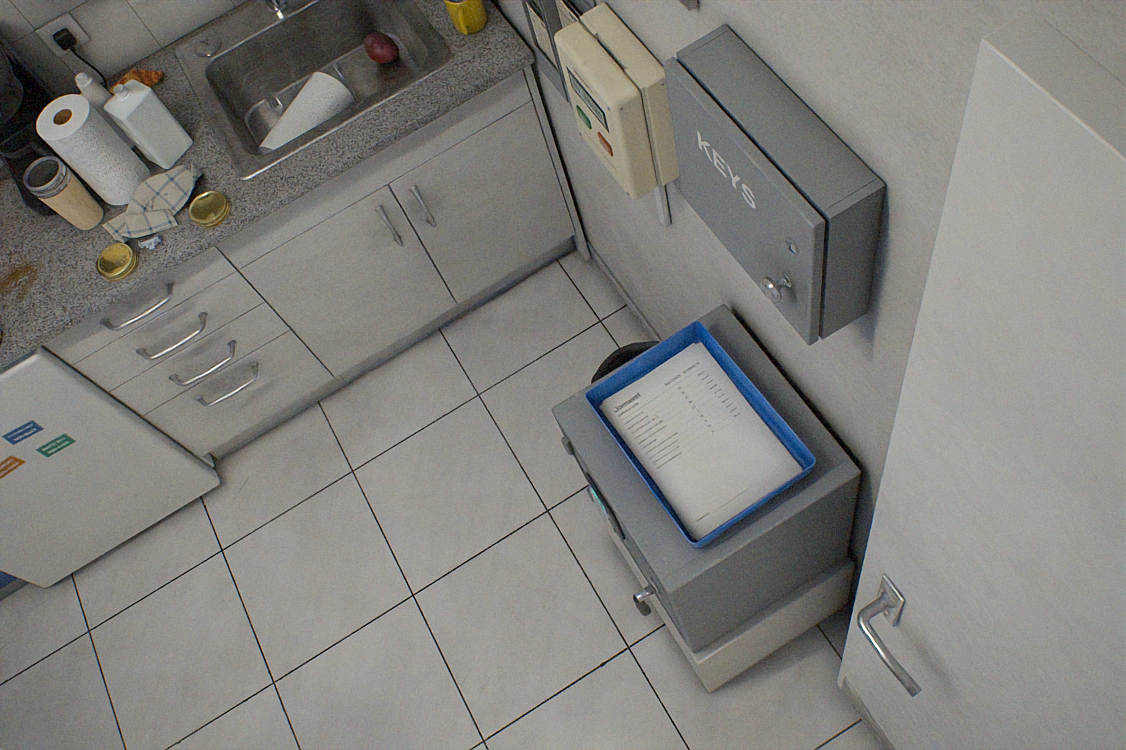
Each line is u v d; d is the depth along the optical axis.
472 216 2.614
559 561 2.628
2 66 2.061
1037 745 1.200
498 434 2.829
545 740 2.437
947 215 0.709
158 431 2.632
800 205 1.101
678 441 1.785
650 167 1.674
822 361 1.624
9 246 2.279
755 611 2.094
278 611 2.721
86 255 2.221
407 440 2.877
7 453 2.362
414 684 2.559
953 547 1.085
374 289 2.638
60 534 2.688
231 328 2.482
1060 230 0.600
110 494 2.667
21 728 2.714
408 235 2.546
